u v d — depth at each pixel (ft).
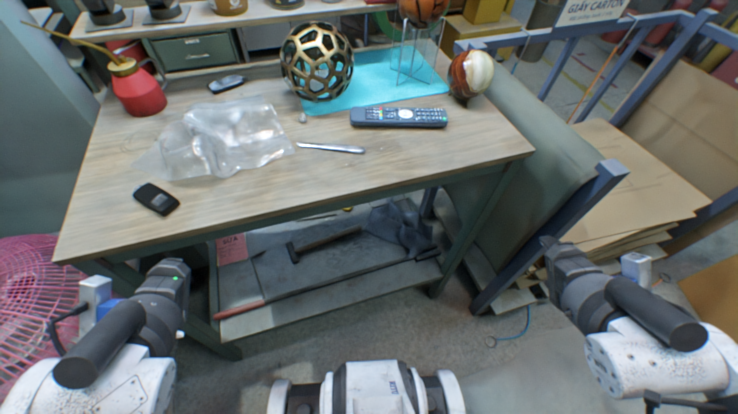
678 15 3.627
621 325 1.158
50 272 2.796
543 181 2.302
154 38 6.543
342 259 3.720
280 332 3.941
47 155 2.533
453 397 2.980
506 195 2.752
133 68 1.989
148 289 1.403
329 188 1.802
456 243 3.144
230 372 3.656
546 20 7.364
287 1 2.089
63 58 2.313
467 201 3.371
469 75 2.075
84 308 1.331
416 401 1.824
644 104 4.347
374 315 4.092
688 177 4.081
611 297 1.232
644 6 8.501
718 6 6.774
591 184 2.019
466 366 3.740
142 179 1.818
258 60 8.029
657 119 4.243
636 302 1.115
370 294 3.462
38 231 3.097
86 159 1.910
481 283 4.014
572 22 3.238
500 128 2.165
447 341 3.910
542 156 2.241
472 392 3.574
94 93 7.015
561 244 1.676
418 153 1.995
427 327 4.011
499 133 2.132
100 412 0.921
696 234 4.172
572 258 1.623
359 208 4.191
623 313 1.220
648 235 3.884
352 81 2.474
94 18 1.882
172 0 2.011
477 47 2.815
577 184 2.018
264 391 3.545
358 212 4.150
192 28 1.994
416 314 4.110
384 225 3.926
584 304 1.341
